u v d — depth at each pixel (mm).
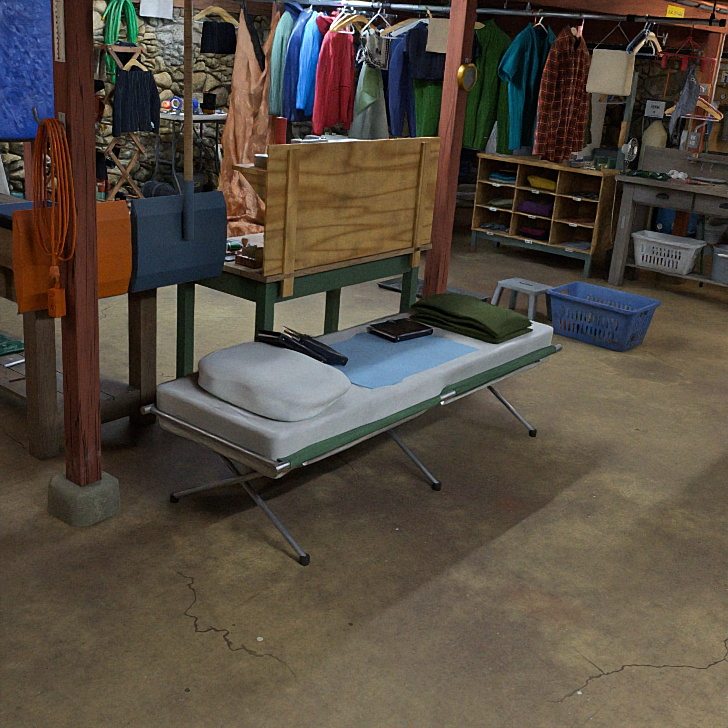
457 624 2838
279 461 2895
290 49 6559
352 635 2746
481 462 3970
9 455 3692
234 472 3214
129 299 3899
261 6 9785
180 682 2491
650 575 3197
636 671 2686
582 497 3726
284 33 6696
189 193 3445
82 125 2864
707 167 7075
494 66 5958
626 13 5547
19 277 3035
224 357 3197
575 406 4695
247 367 3127
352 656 2652
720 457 4218
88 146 2900
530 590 3050
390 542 3275
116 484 3296
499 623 2860
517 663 2679
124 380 4561
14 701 2374
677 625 2923
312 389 3015
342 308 6082
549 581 3111
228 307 5903
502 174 7894
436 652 2699
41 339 3521
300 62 6533
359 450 3991
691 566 3276
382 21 8781
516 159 7583
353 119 7138
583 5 5107
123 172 6900
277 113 6809
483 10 5858
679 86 9083
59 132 2817
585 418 4549
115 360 4821
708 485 3924
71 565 2984
